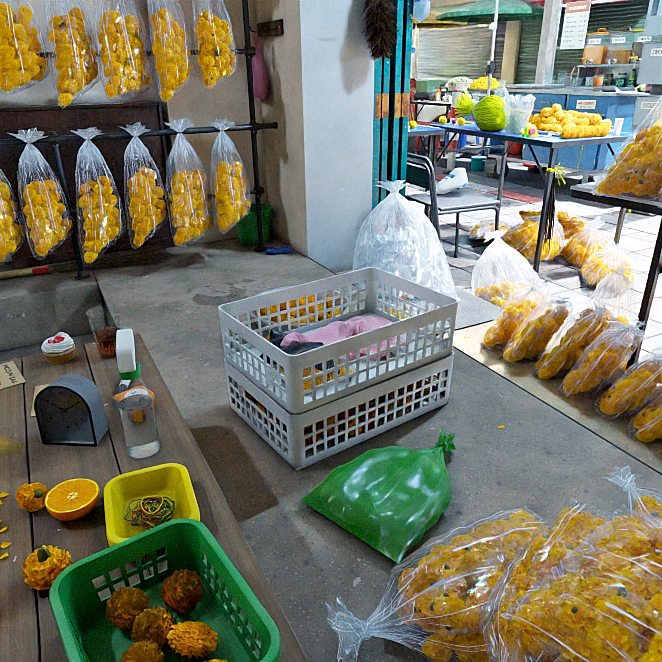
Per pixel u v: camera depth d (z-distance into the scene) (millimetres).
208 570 686
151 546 690
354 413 1553
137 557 683
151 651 578
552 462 1406
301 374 1272
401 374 1480
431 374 1549
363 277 1779
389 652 957
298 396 1293
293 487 1335
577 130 3157
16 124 2610
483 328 2387
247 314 1570
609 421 1758
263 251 3042
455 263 3585
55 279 2681
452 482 1344
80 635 636
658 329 2663
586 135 3195
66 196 2533
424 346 1496
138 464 926
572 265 3521
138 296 2467
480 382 1764
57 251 2890
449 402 1662
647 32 4166
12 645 637
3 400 1111
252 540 1187
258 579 715
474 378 1787
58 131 2696
